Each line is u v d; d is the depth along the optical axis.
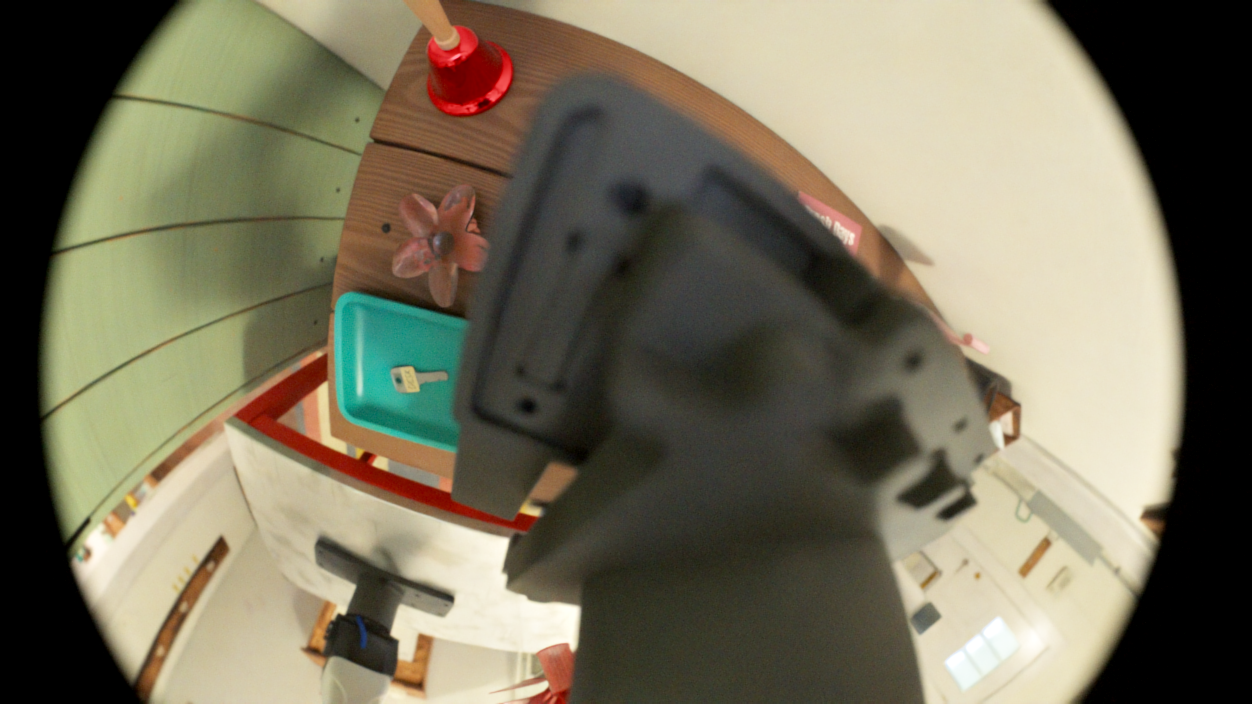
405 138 0.157
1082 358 0.084
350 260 0.185
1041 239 0.072
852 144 0.151
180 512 0.487
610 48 0.152
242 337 0.241
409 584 0.294
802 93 0.132
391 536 0.262
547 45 0.145
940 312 0.295
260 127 0.144
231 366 0.229
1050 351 0.130
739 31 0.105
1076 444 0.157
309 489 0.225
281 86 0.135
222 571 0.703
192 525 0.556
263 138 0.156
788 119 0.167
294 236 0.287
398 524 0.256
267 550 1.036
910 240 0.211
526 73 0.153
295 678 0.593
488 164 0.178
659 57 0.158
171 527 0.411
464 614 0.344
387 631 0.242
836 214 0.222
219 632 0.455
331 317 0.198
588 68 0.158
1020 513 0.942
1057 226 0.053
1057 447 0.234
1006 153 0.056
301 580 0.292
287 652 0.674
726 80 0.157
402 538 0.265
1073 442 0.165
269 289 0.272
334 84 0.207
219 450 0.825
